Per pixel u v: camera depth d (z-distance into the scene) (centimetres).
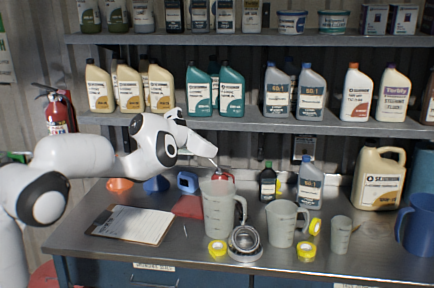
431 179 156.7
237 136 188.5
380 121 153.9
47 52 186.7
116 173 108.4
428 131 143.0
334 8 156.4
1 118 204.9
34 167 83.1
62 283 156.2
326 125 151.0
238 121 156.8
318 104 151.4
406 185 176.7
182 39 144.0
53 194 77.8
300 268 132.4
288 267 132.9
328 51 163.5
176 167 192.6
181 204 167.2
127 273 148.1
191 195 174.3
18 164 85.7
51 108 184.3
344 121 154.6
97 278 151.8
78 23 178.4
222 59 172.1
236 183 186.6
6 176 81.1
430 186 158.0
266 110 158.7
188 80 156.3
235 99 157.3
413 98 167.8
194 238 148.4
